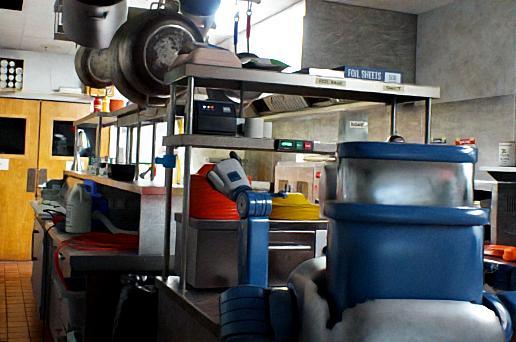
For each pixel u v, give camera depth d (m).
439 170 1.081
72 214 3.699
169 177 2.441
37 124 8.031
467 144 4.686
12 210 7.914
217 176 1.868
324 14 5.040
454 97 4.855
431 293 1.057
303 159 5.639
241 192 1.744
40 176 8.032
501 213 3.680
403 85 2.498
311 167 5.297
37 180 8.033
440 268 1.059
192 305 1.993
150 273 2.983
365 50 5.162
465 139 4.709
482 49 4.595
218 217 2.267
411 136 5.331
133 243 3.358
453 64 4.884
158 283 2.411
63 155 13.150
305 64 4.977
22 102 7.974
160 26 2.661
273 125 8.040
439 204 1.080
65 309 3.124
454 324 1.017
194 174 2.318
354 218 1.054
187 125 2.221
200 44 2.390
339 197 1.114
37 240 5.069
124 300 2.550
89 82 3.417
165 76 2.464
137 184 3.170
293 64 5.083
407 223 1.054
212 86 2.537
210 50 2.264
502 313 1.286
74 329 3.329
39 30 6.696
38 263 4.823
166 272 2.430
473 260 1.074
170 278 2.435
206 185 2.278
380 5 5.114
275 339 1.239
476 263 1.076
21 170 7.958
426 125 2.561
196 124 2.303
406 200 1.074
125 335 2.538
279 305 1.249
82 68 3.381
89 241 3.273
